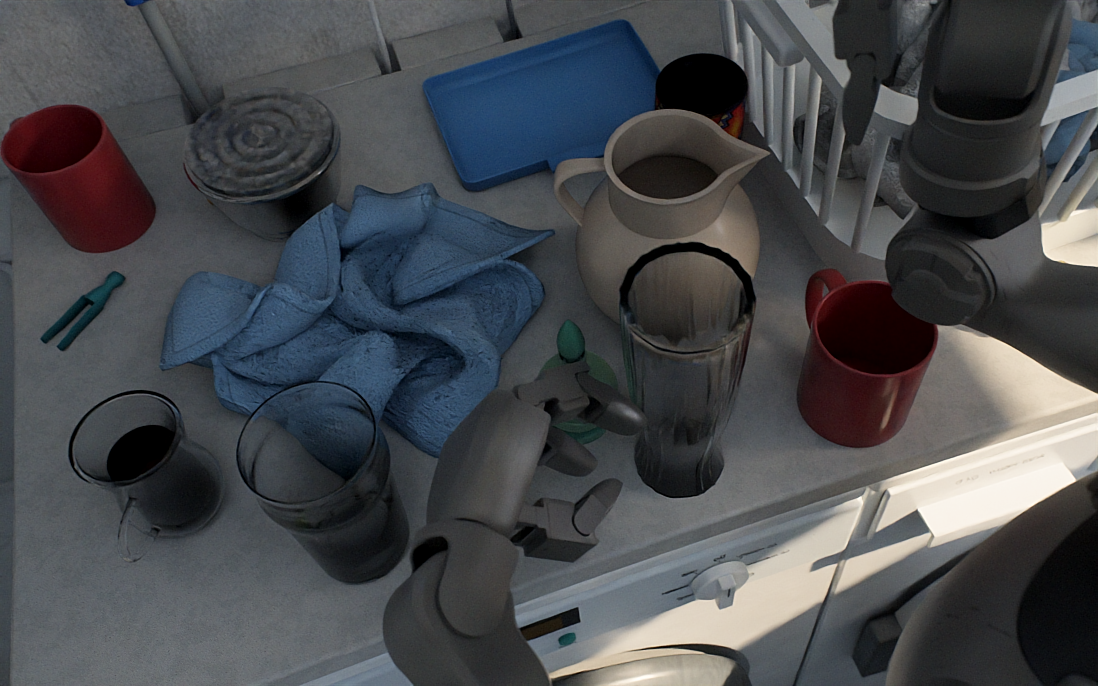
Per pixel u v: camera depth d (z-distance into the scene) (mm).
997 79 483
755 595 915
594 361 731
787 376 782
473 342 755
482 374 749
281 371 776
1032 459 841
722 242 712
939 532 840
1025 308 569
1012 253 569
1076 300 555
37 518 763
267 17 987
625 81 982
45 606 724
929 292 581
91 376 832
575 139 943
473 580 492
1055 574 456
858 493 790
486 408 555
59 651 705
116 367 835
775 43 679
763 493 728
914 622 526
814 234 833
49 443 799
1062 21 473
